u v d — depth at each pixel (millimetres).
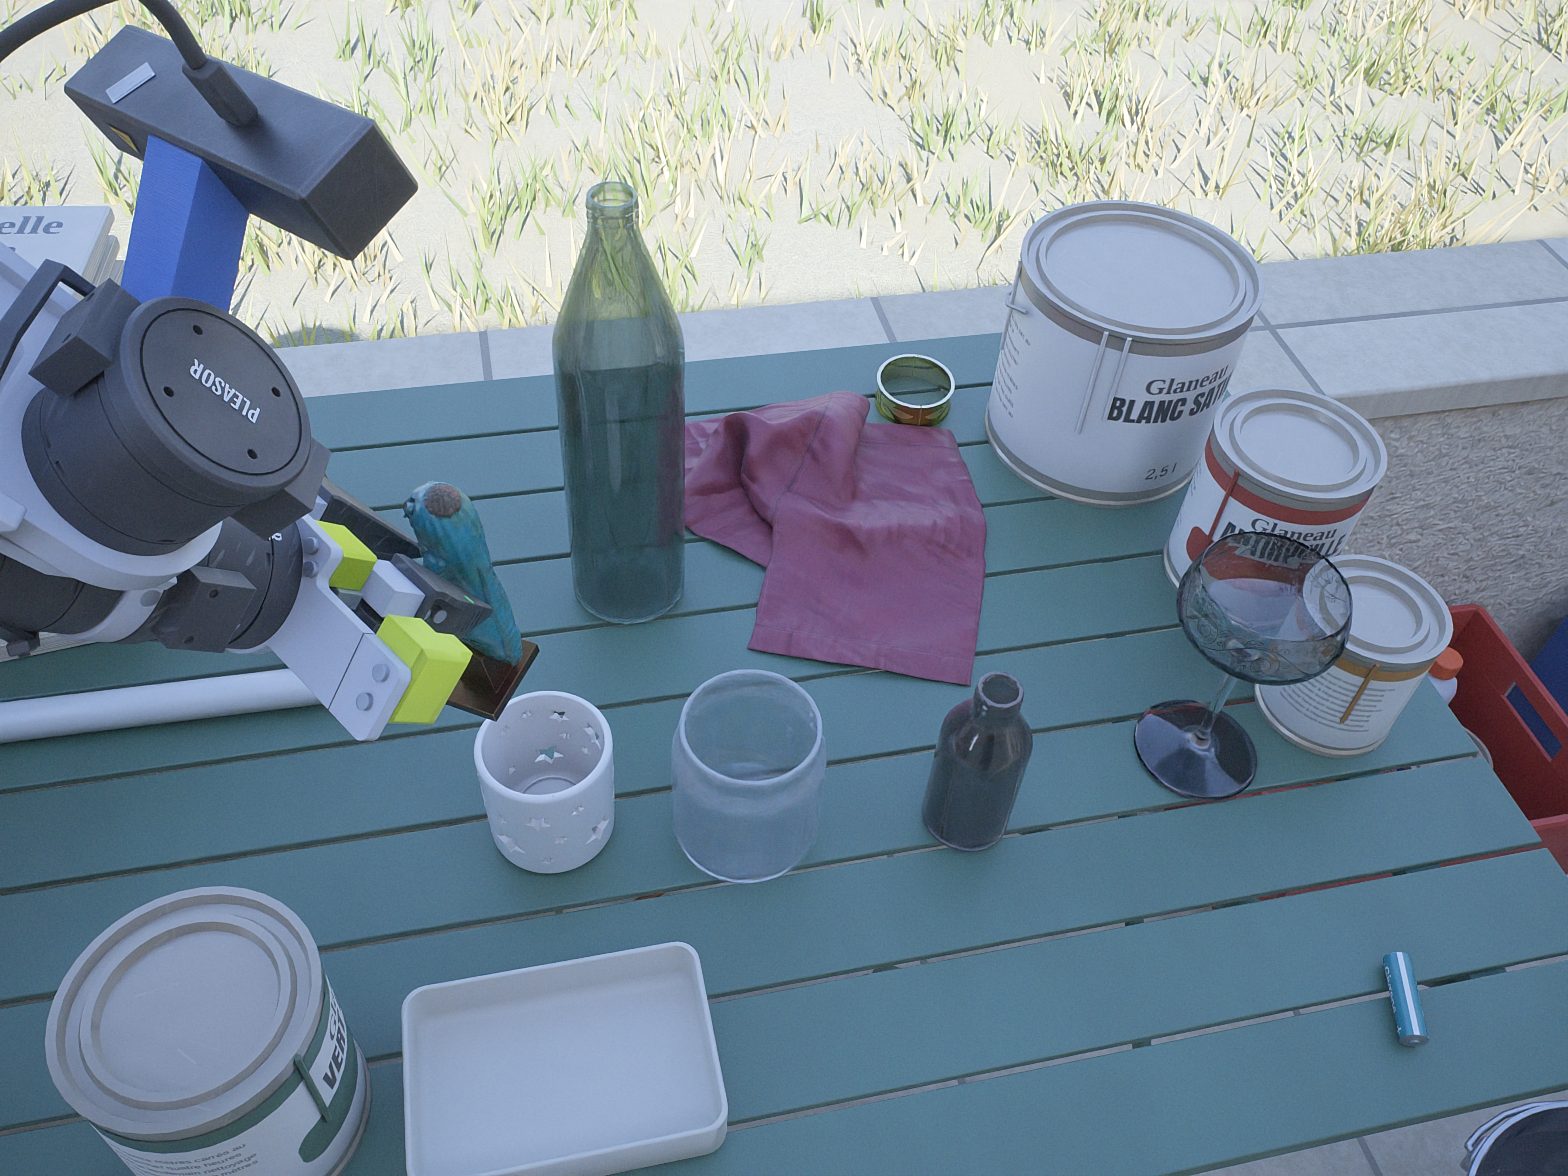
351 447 979
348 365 1247
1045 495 984
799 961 719
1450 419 1388
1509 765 1607
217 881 732
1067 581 925
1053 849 776
